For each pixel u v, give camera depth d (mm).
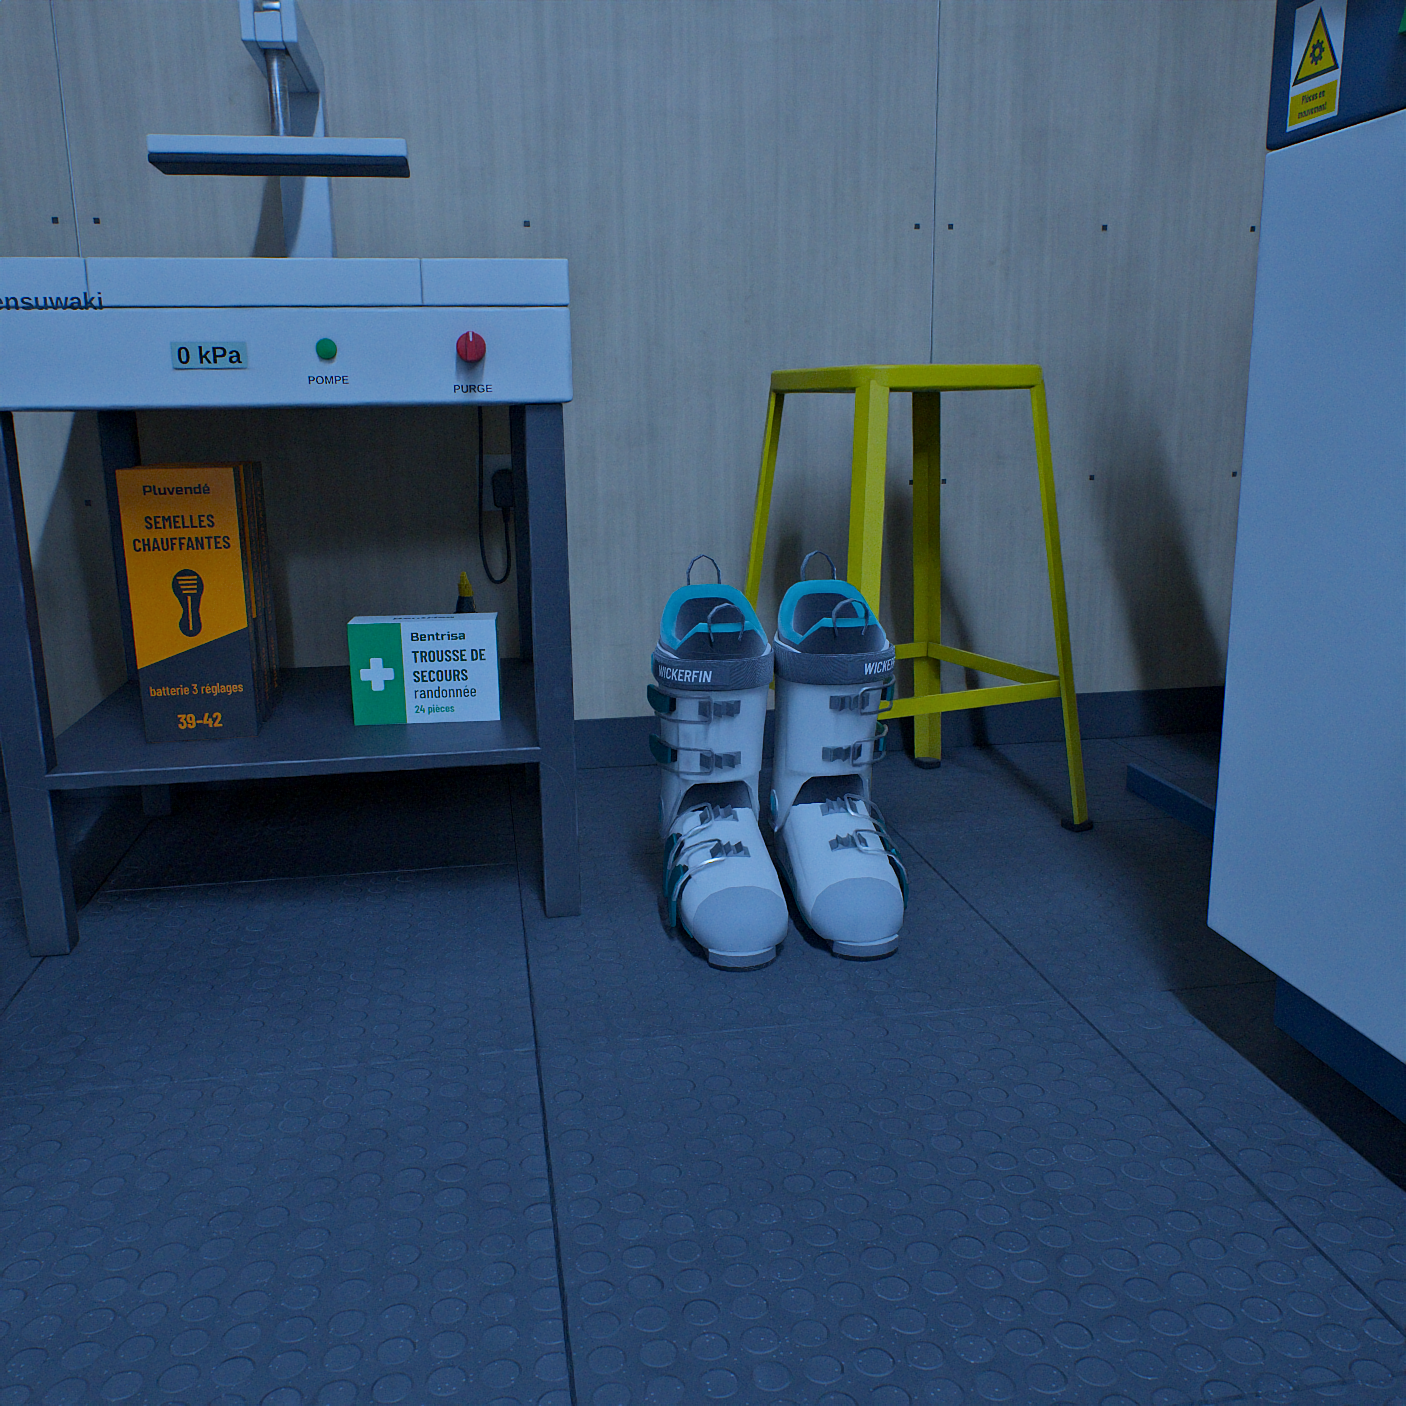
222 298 1266
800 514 2049
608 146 1886
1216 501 2160
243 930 1449
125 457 1757
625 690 2063
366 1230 914
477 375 1321
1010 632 2150
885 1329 808
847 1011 1233
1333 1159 982
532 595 1389
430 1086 1108
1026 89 1966
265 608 1601
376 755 1400
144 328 1260
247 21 1431
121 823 1836
